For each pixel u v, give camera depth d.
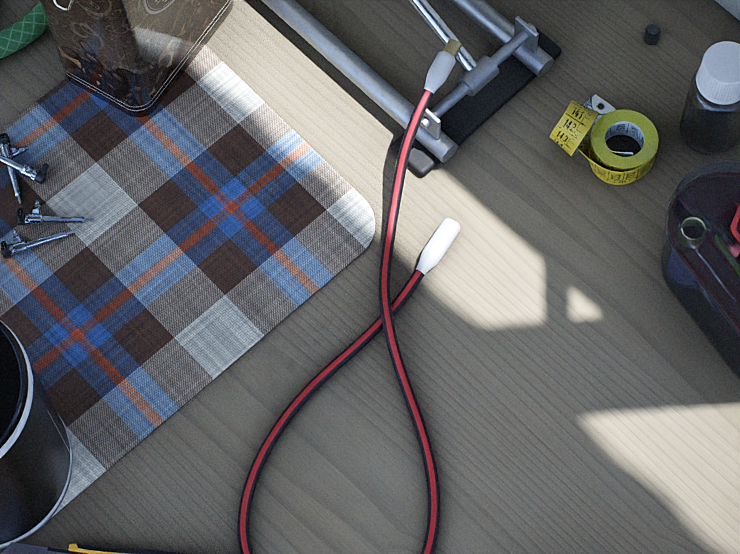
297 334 1.254
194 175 1.300
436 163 1.295
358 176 1.298
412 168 1.295
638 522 1.197
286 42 1.342
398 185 1.270
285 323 1.257
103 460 1.221
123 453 1.222
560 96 1.318
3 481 1.109
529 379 1.237
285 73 1.332
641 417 1.225
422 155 1.294
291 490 1.212
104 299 1.265
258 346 1.251
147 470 1.220
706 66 1.220
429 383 1.238
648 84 1.320
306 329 1.255
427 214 1.286
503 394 1.233
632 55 1.330
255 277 1.268
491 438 1.222
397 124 1.313
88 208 1.292
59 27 1.257
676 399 1.229
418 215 1.286
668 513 1.199
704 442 1.217
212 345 1.250
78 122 1.318
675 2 1.346
